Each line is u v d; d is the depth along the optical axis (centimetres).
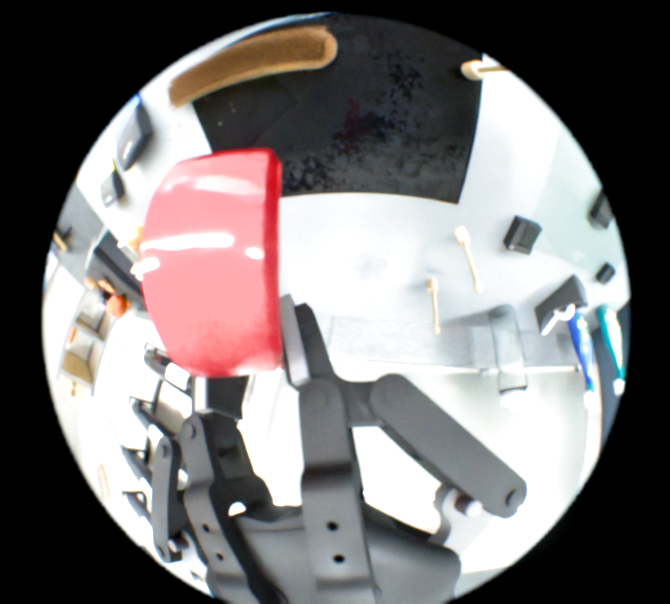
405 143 14.6
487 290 31.1
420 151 14.9
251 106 11.6
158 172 17.1
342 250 31.7
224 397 6.0
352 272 36.3
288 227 28.9
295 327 6.2
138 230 26.2
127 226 27.5
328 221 26.8
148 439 40.2
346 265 34.9
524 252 18.8
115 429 43.4
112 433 42.1
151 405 46.9
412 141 14.1
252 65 6.1
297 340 5.8
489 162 12.5
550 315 25.3
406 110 11.1
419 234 25.4
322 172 19.8
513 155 10.0
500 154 10.9
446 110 9.6
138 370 58.5
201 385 5.3
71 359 51.6
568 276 18.3
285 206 25.2
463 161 14.0
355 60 6.9
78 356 68.7
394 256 30.5
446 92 7.7
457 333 44.7
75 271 60.4
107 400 54.1
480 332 43.3
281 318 6.5
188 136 13.3
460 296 35.1
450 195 18.5
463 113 9.0
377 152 16.4
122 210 22.3
